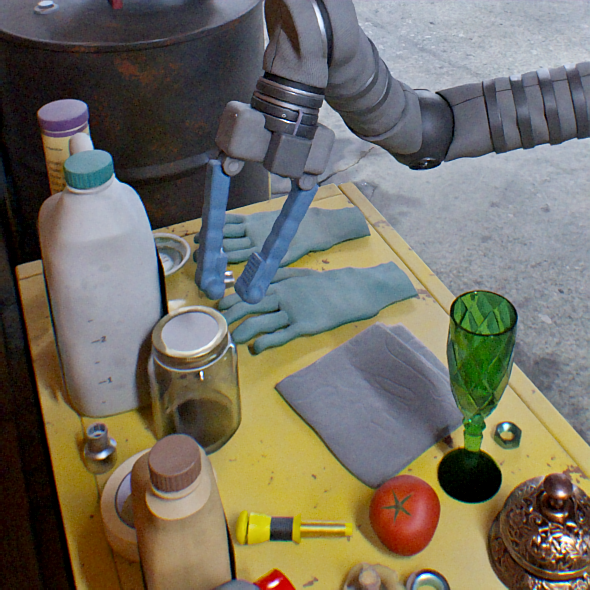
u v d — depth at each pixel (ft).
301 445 2.763
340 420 2.827
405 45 13.756
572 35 14.303
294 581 2.329
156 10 5.637
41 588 4.282
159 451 1.824
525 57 13.387
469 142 3.307
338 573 2.353
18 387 5.877
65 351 2.723
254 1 5.872
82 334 2.665
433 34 14.226
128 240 2.613
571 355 7.306
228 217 3.839
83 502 2.546
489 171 10.143
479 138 3.292
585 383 7.005
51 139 3.241
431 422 2.824
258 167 6.109
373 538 2.456
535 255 8.623
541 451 2.754
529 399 2.979
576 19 15.025
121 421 2.838
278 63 2.420
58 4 5.715
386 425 2.812
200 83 5.347
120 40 5.142
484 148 3.324
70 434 2.782
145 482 1.934
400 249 3.783
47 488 5.128
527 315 7.777
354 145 10.672
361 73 2.679
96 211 2.559
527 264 8.483
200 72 5.321
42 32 5.242
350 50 2.465
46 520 4.925
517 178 10.005
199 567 1.873
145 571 1.895
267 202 4.091
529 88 3.278
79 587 2.297
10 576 4.331
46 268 2.664
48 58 5.053
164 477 1.773
